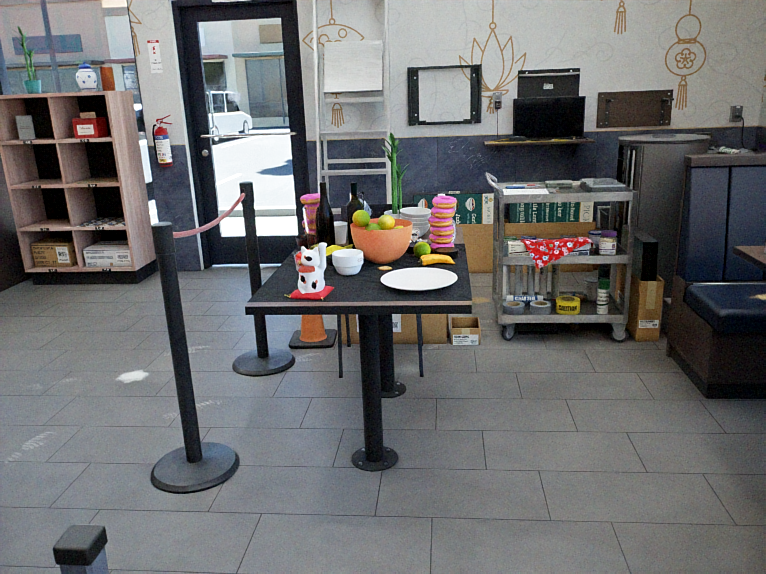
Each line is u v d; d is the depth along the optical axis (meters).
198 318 4.412
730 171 3.145
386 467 2.584
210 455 2.660
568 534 2.171
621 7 4.711
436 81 4.979
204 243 5.604
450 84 4.976
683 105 4.871
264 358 3.594
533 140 4.897
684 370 3.311
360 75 4.859
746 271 3.206
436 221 2.725
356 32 4.925
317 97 4.837
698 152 3.972
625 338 3.706
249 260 3.435
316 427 2.924
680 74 4.809
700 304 3.044
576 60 4.845
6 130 5.059
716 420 2.848
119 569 2.092
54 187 5.067
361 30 4.918
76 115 5.215
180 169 5.354
